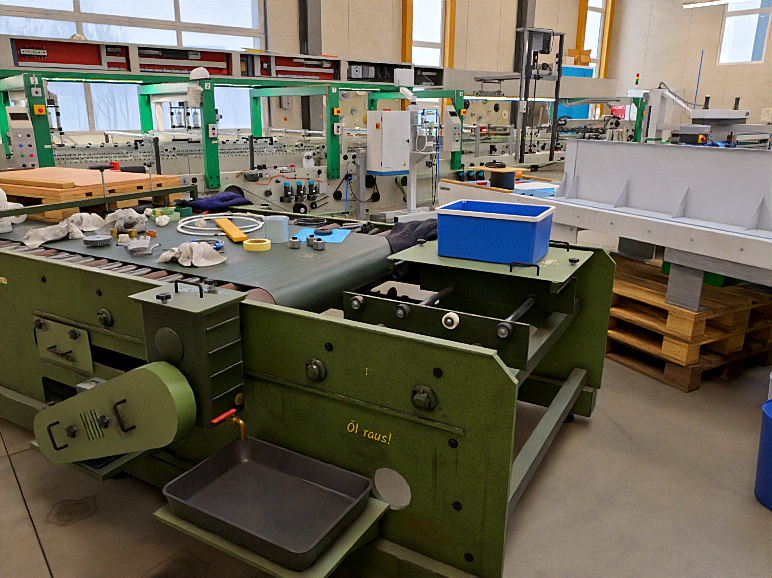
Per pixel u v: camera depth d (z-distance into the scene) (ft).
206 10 28.969
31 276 7.625
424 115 23.517
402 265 8.623
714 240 9.081
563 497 7.291
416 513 5.399
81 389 6.718
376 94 30.147
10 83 17.921
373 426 5.400
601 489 7.450
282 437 6.033
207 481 5.756
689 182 10.270
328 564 4.783
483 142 29.898
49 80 21.448
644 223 10.125
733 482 7.609
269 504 5.489
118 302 6.845
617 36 50.139
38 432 6.572
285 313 5.581
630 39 49.328
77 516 6.893
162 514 5.359
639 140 35.915
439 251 7.930
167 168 20.399
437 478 5.183
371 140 22.586
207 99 19.230
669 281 10.000
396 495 7.307
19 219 9.971
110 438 5.846
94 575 6.023
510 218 7.322
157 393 5.312
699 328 9.721
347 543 5.016
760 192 9.255
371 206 24.715
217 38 29.602
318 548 4.768
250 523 5.236
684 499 7.268
